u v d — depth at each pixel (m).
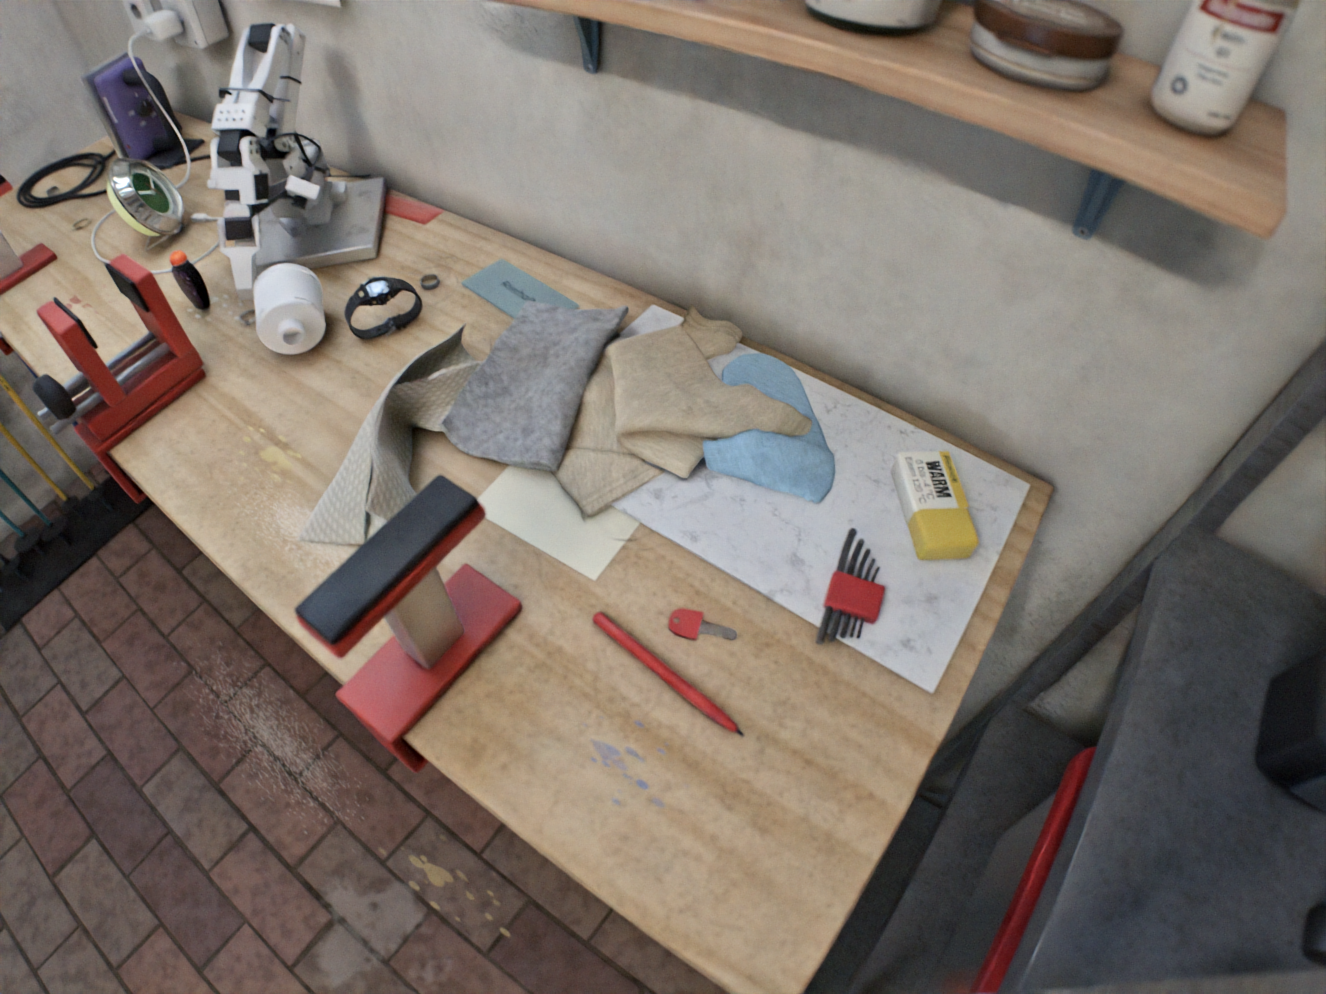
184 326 0.782
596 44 0.595
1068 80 0.311
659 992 1.095
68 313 0.583
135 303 0.639
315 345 0.749
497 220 0.861
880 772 0.471
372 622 0.415
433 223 0.884
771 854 0.442
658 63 0.585
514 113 0.722
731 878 0.434
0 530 1.665
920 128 0.494
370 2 0.726
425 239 0.862
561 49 0.629
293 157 0.765
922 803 1.177
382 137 0.885
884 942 0.699
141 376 0.673
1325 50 0.302
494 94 0.719
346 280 0.817
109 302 0.821
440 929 1.160
